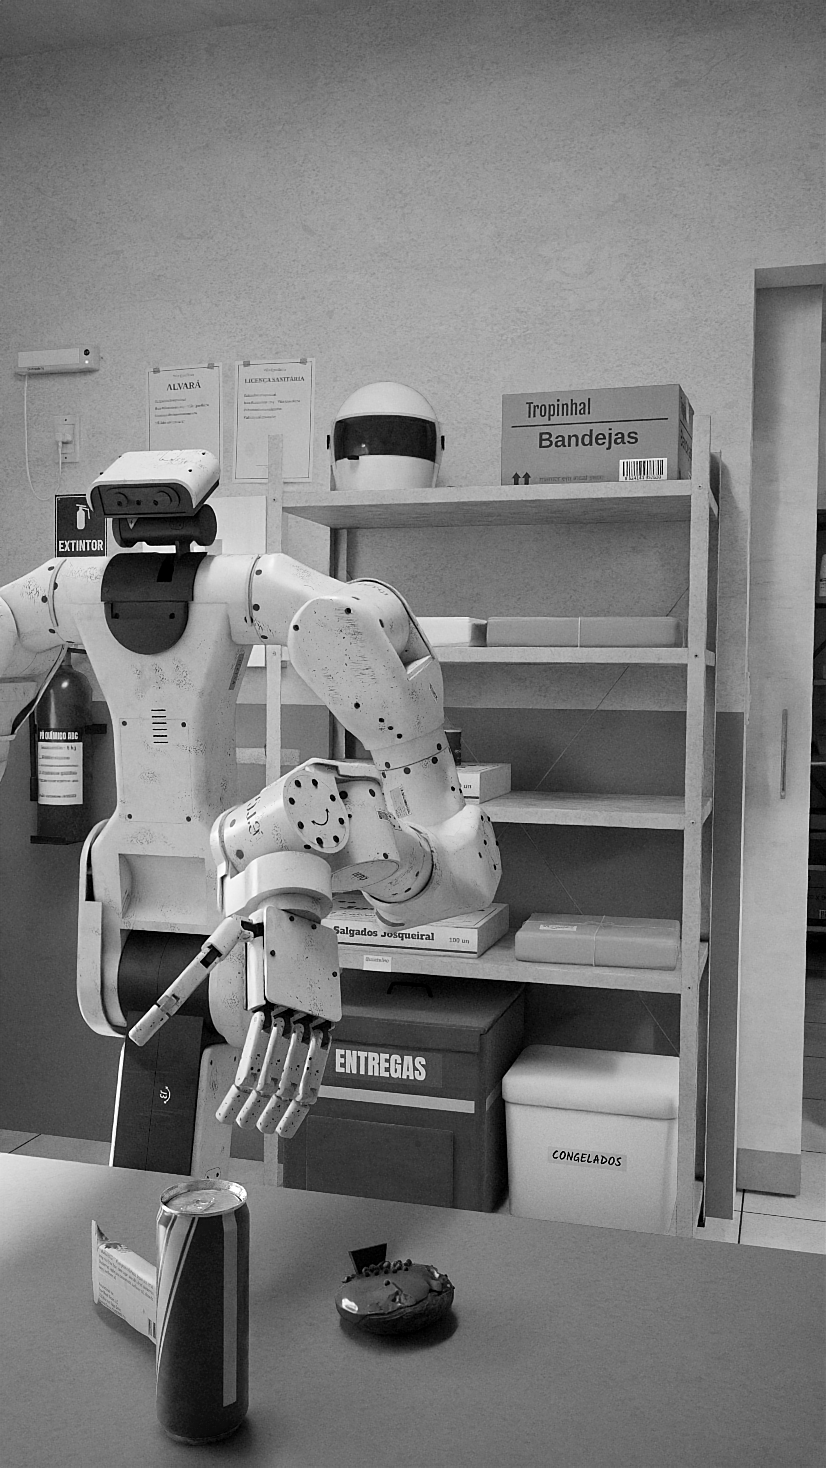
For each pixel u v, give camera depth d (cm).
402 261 305.4
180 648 143.4
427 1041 263.1
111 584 144.6
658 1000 295.6
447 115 300.9
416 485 272.7
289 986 100.1
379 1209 114.5
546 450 262.8
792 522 298.6
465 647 260.2
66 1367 87.8
